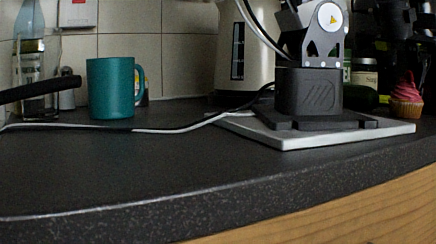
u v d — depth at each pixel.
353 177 0.343
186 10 0.868
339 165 0.329
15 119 0.582
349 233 0.362
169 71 0.869
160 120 0.560
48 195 0.232
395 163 0.381
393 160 0.377
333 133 0.387
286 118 0.431
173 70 0.873
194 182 0.271
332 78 0.449
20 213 0.196
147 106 0.740
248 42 0.687
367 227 0.379
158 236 0.245
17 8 0.656
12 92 0.427
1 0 0.626
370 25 0.954
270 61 0.693
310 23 0.435
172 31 0.858
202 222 0.262
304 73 0.446
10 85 0.678
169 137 0.433
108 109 0.558
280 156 0.344
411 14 0.494
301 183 0.307
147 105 0.756
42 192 0.236
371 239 0.388
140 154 0.352
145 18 0.819
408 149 0.392
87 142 0.403
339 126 0.408
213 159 0.335
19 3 0.656
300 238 0.324
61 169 0.295
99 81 0.550
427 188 0.448
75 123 0.535
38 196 0.228
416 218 0.444
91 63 0.550
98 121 0.553
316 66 0.445
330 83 0.451
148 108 0.707
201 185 0.264
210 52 0.917
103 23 0.770
